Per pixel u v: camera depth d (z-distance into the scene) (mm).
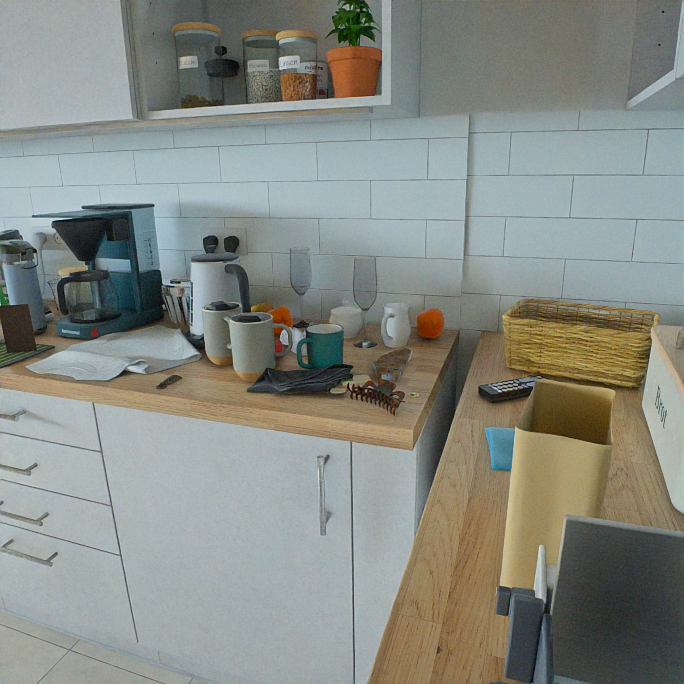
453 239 1379
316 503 1052
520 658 396
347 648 1141
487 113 1274
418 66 1265
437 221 1379
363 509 1020
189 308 1470
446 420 1334
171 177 1590
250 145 1481
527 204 1304
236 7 1370
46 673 1460
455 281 1409
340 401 1006
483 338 1366
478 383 1079
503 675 450
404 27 1109
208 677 1430
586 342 1040
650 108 1130
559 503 480
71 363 1223
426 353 1261
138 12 1168
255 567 1157
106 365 1189
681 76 742
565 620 385
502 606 443
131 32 1180
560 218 1289
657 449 779
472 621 507
